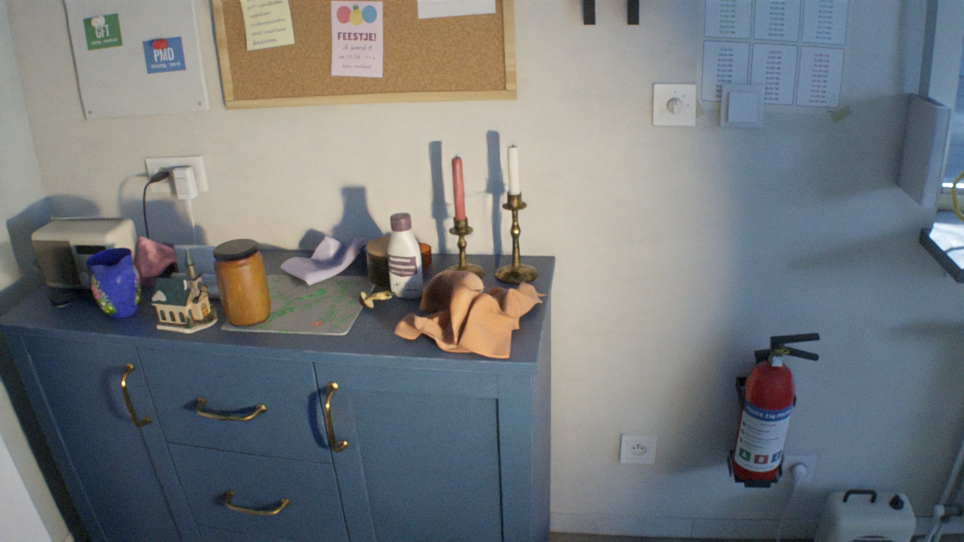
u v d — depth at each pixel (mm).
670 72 1266
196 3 1364
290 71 1381
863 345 1418
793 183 1307
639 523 1718
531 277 1355
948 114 1077
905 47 1156
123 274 1255
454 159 1293
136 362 1260
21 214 1551
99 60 1439
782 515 1611
